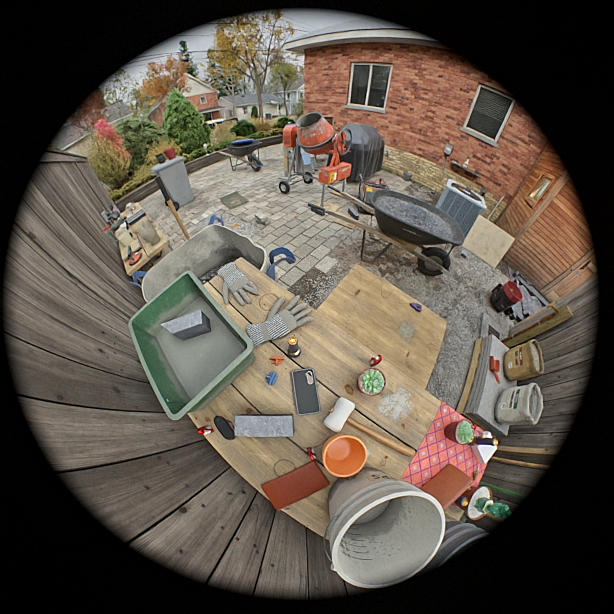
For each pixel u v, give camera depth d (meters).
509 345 1.210
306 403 0.515
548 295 1.571
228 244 1.438
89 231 0.736
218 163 4.378
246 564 0.136
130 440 0.243
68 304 0.308
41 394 0.111
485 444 0.314
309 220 2.331
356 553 0.176
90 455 0.131
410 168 3.372
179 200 2.692
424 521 0.184
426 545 0.131
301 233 2.178
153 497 0.169
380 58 1.602
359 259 1.930
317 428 0.474
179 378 0.536
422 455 0.395
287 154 2.719
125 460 0.191
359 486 0.285
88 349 0.310
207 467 0.384
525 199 1.544
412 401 0.499
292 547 0.235
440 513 0.160
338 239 2.113
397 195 1.575
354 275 1.802
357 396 0.523
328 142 1.843
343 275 1.807
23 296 0.143
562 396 0.423
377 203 1.489
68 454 0.095
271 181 3.164
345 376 0.560
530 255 1.620
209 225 1.249
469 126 2.111
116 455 0.180
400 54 1.336
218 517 0.229
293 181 2.939
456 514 0.246
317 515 0.319
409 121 2.489
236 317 0.676
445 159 2.596
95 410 0.214
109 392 0.293
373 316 1.556
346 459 0.404
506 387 0.890
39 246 0.235
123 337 0.549
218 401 0.512
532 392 0.614
